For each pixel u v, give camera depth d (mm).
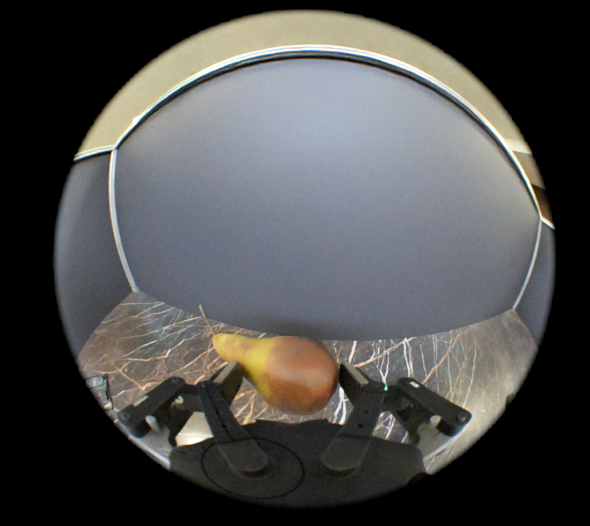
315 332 310
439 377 181
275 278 259
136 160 164
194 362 220
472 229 176
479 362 155
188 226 232
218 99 129
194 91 110
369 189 185
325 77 111
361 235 214
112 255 244
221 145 170
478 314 266
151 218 230
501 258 179
